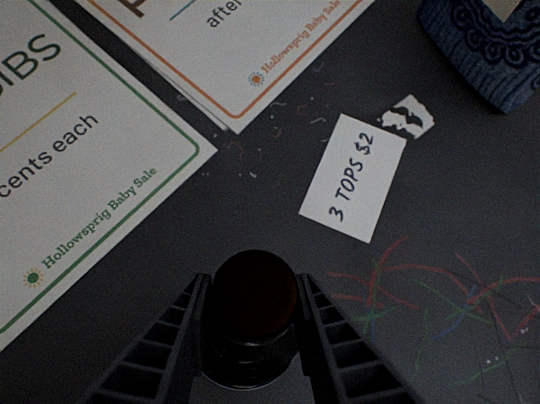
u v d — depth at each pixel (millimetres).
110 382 92
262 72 414
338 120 405
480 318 359
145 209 365
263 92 408
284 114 405
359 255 368
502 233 383
